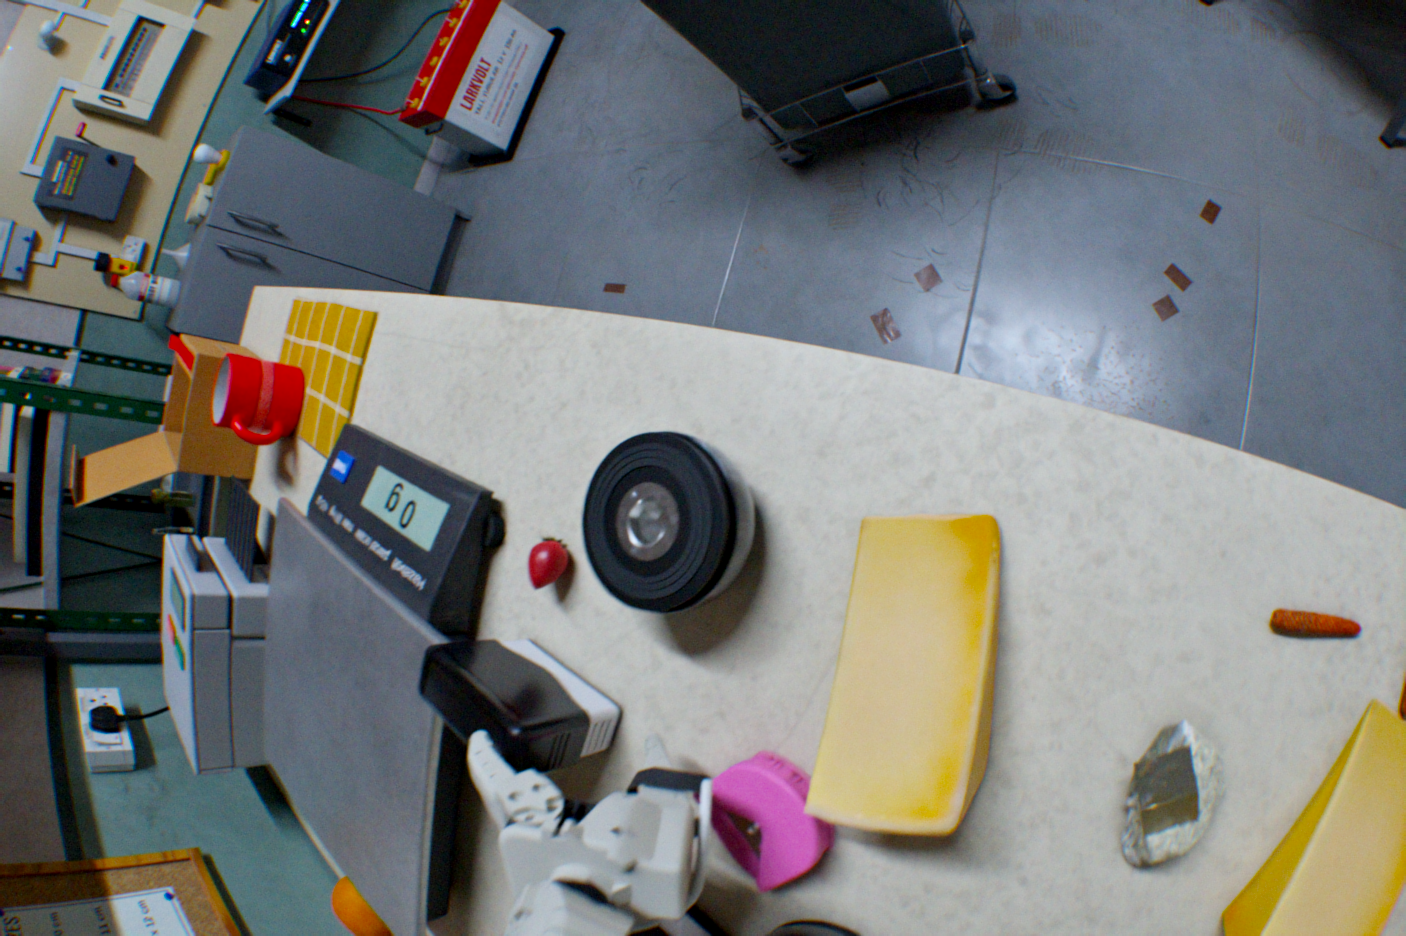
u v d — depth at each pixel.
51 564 0.617
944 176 1.152
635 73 1.651
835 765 0.224
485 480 0.409
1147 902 0.183
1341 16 0.598
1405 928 0.099
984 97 1.064
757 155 1.395
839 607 0.276
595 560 0.292
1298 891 0.125
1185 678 0.193
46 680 0.535
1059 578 0.227
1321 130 0.693
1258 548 0.182
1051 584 0.228
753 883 0.283
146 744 0.571
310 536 0.439
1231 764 0.176
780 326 1.329
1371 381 0.674
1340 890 0.114
